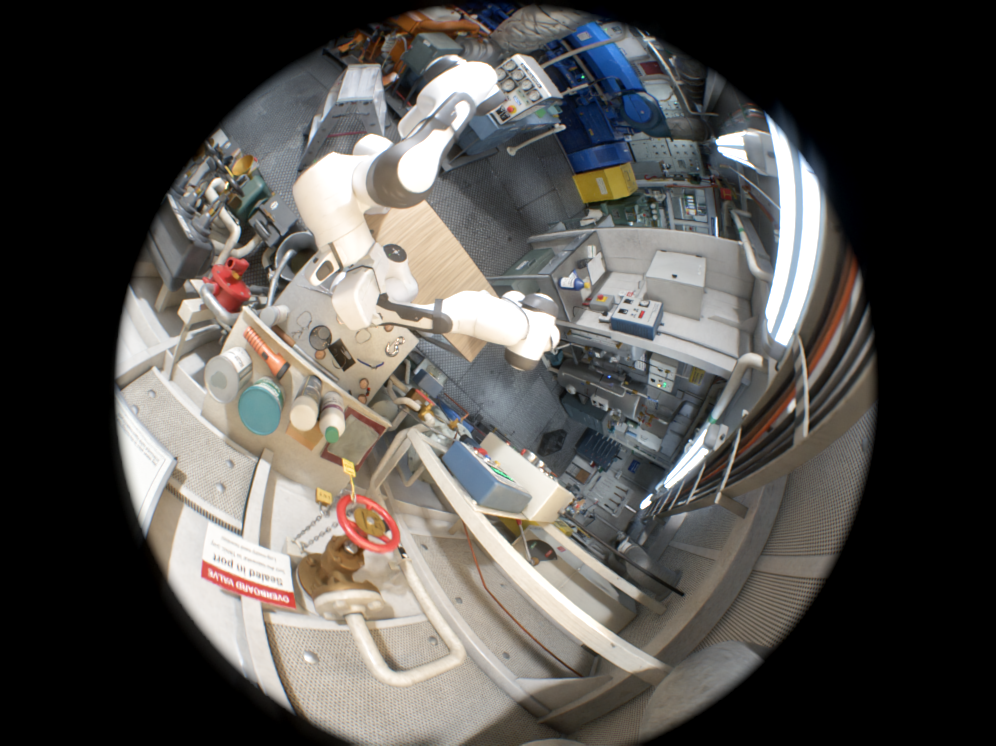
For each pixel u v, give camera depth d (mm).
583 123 1185
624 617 491
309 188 124
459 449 558
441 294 981
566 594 704
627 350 1508
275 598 109
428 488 1342
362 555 293
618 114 847
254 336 294
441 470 522
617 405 2316
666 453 3121
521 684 186
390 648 200
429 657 225
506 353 592
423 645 257
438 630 257
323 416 394
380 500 577
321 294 615
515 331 476
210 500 124
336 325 700
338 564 230
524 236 2063
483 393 2510
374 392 902
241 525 172
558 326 1980
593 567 588
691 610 155
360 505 607
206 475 146
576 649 413
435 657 233
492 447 839
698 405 1715
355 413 565
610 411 3002
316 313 628
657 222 2256
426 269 886
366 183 163
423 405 904
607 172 1732
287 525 321
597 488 4318
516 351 566
